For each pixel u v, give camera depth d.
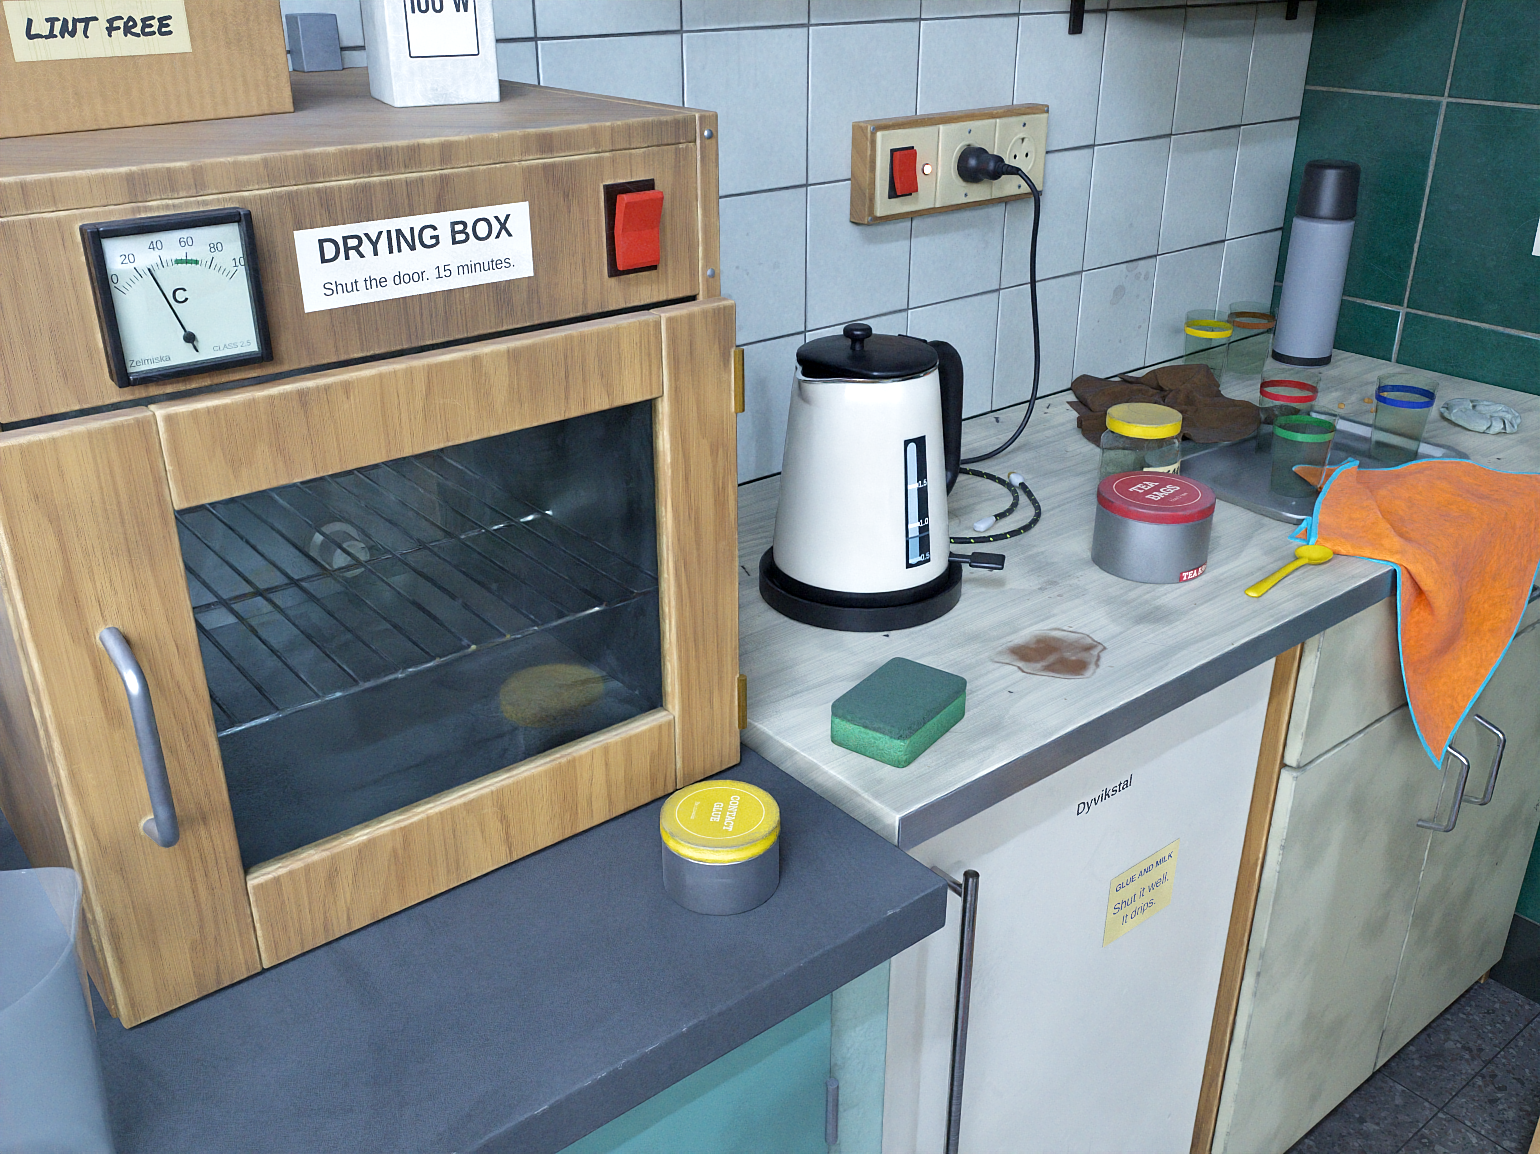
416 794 0.914
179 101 0.752
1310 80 1.883
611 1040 0.734
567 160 0.752
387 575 1.220
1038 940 1.170
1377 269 1.880
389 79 0.819
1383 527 1.307
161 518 0.658
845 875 0.863
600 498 0.999
